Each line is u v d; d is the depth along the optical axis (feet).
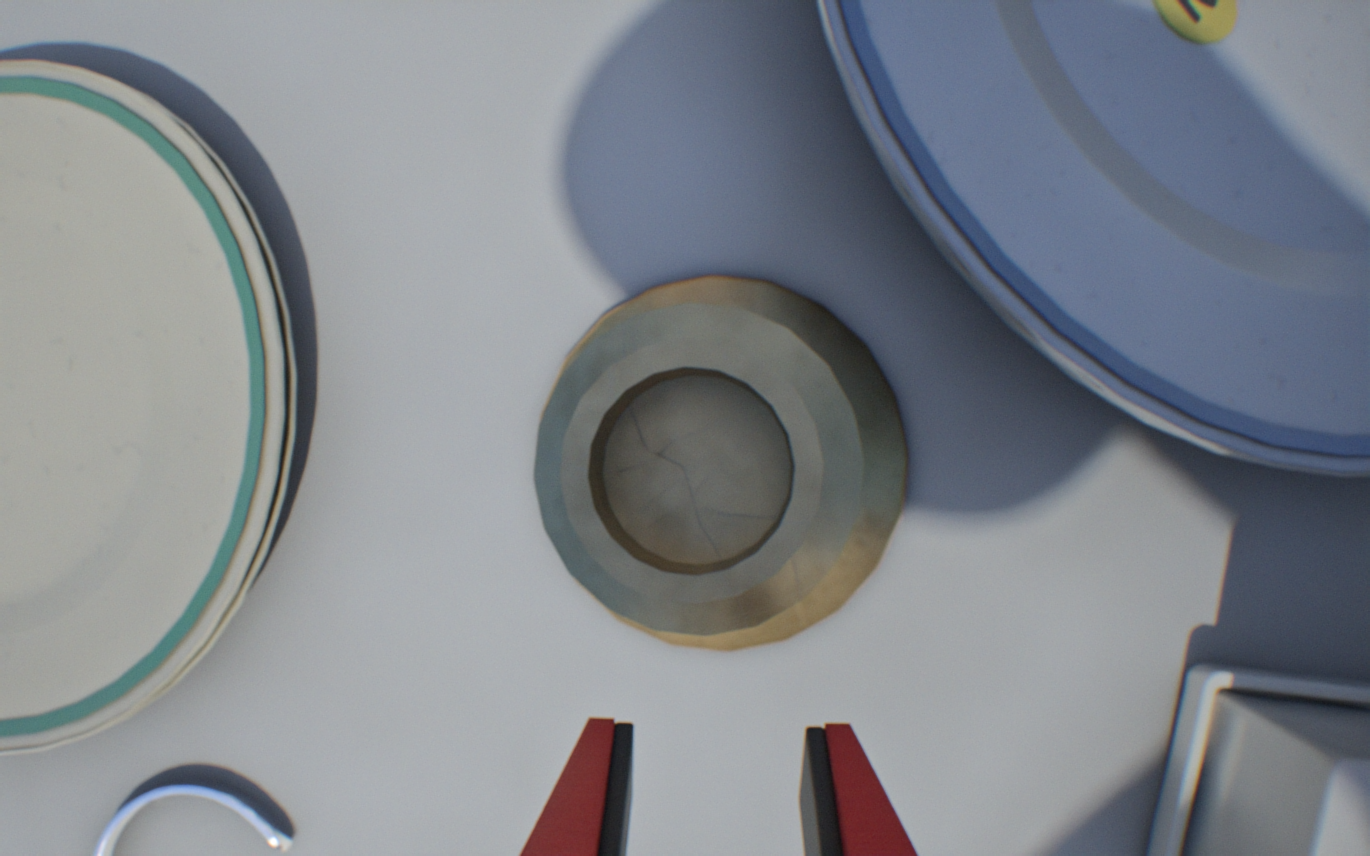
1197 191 0.786
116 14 1.002
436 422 0.958
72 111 0.948
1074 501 0.870
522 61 0.938
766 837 0.919
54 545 0.981
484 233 0.947
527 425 0.945
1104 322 0.770
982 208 0.782
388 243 0.961
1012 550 0.880
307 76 0.971
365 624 0.972
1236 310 0.763
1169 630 0.857
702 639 0.907
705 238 0.916
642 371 0.437
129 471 0.966
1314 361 0.749
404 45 0.955
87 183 0.955
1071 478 0.870
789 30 0.899
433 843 0.967
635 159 0.924
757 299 0.890
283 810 0.990
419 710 0.966
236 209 0.915
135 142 0.938
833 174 0.897
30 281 0.980
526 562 0.948
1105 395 0.786
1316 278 0.761
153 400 0.959
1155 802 0.861
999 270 0.772
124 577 0.956
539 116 0.937
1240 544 0.845
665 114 0.919
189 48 0.989
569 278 0.936
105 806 1.021
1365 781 0.610
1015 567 0.880
